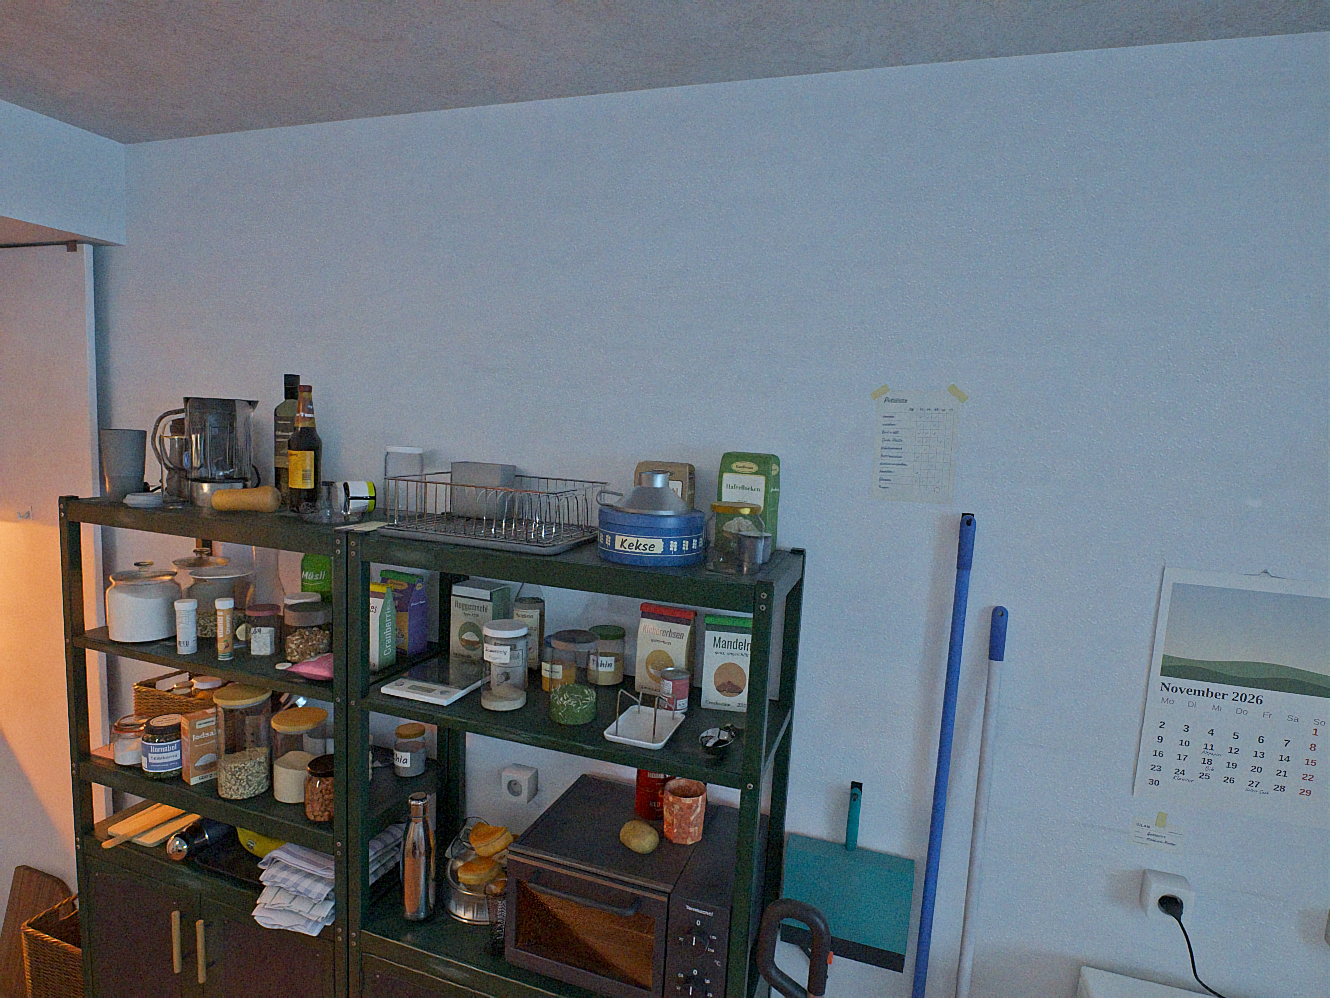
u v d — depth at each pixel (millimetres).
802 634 1469
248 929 1530
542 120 1546
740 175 1425
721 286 1457
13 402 2061
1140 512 1261
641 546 1210
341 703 1389
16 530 2107
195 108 1671
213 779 1612
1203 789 1263
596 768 1647
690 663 1469
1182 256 1206
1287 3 1055
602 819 1426
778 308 1426
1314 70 1127
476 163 1605
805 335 1414
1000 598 1345
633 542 1212
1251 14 1089
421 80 1478
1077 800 1334
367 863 1434
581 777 1589
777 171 1402
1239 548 1218
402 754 1660
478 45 1325
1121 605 1283
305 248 1772
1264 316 1178
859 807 1433
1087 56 1223
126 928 1659
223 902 1552
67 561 1604
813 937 1119
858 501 1411
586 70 1401
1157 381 1235
